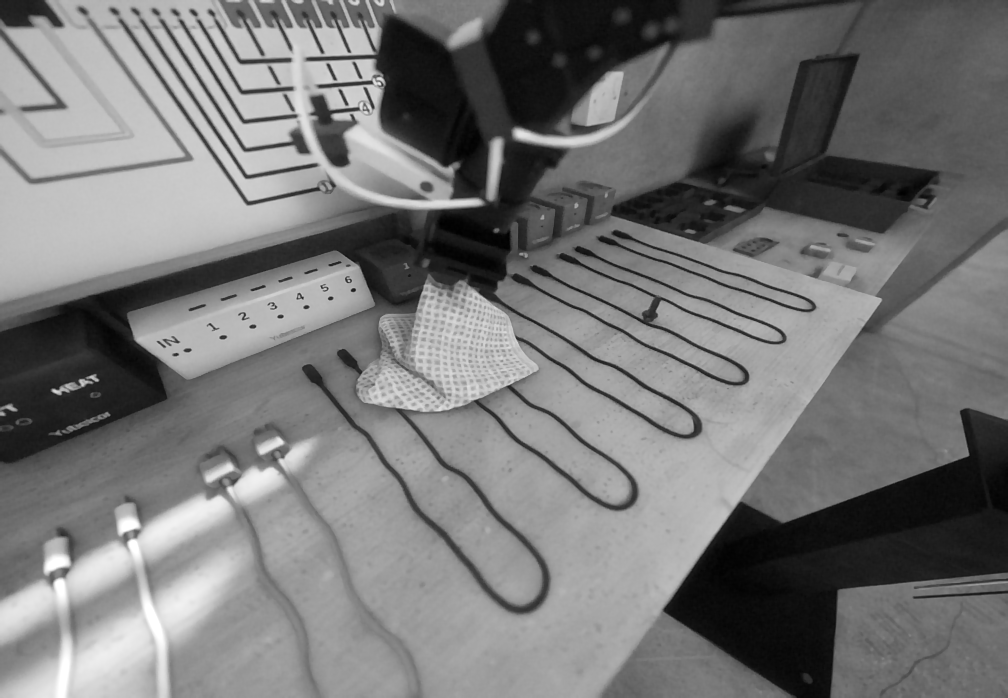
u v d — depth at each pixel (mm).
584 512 286
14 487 306
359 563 260
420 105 211
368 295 485
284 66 300
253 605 241
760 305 500
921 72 1189
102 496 300
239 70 284
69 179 248
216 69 276
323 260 459
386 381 362
